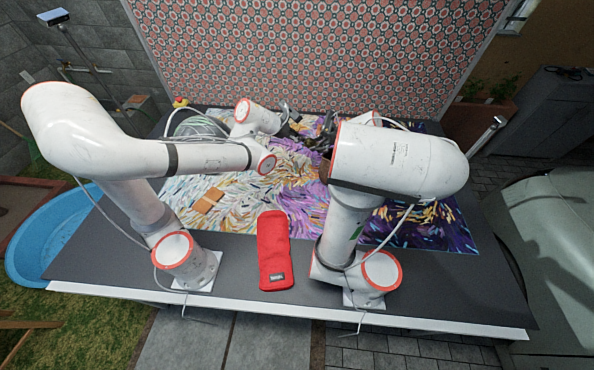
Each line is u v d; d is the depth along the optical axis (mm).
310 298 769
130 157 379
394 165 324
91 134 350
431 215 979
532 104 1992
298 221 950
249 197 1021
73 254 849
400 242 899
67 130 340
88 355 1360
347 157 334
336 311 749
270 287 746
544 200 1102
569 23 1701
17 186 2041
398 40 1074
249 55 1193
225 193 1031
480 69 2025
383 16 1003
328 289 788
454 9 961
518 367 1086
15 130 2008
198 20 1081
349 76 1236
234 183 1070
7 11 2026
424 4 957
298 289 786
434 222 958
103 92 2637
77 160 343
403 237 913
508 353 1148
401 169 324
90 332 1431
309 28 1067
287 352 1384
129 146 381
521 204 1181
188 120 958
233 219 951
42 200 1886
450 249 885
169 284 789
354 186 355
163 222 675
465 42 1056
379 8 981
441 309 755
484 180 2270
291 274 783
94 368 1323
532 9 1677
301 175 1107
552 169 1355
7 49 2068
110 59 2298
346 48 1123
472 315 746
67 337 1413
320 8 1000
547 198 1104
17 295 1554
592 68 1901
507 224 1220
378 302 727
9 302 1518
